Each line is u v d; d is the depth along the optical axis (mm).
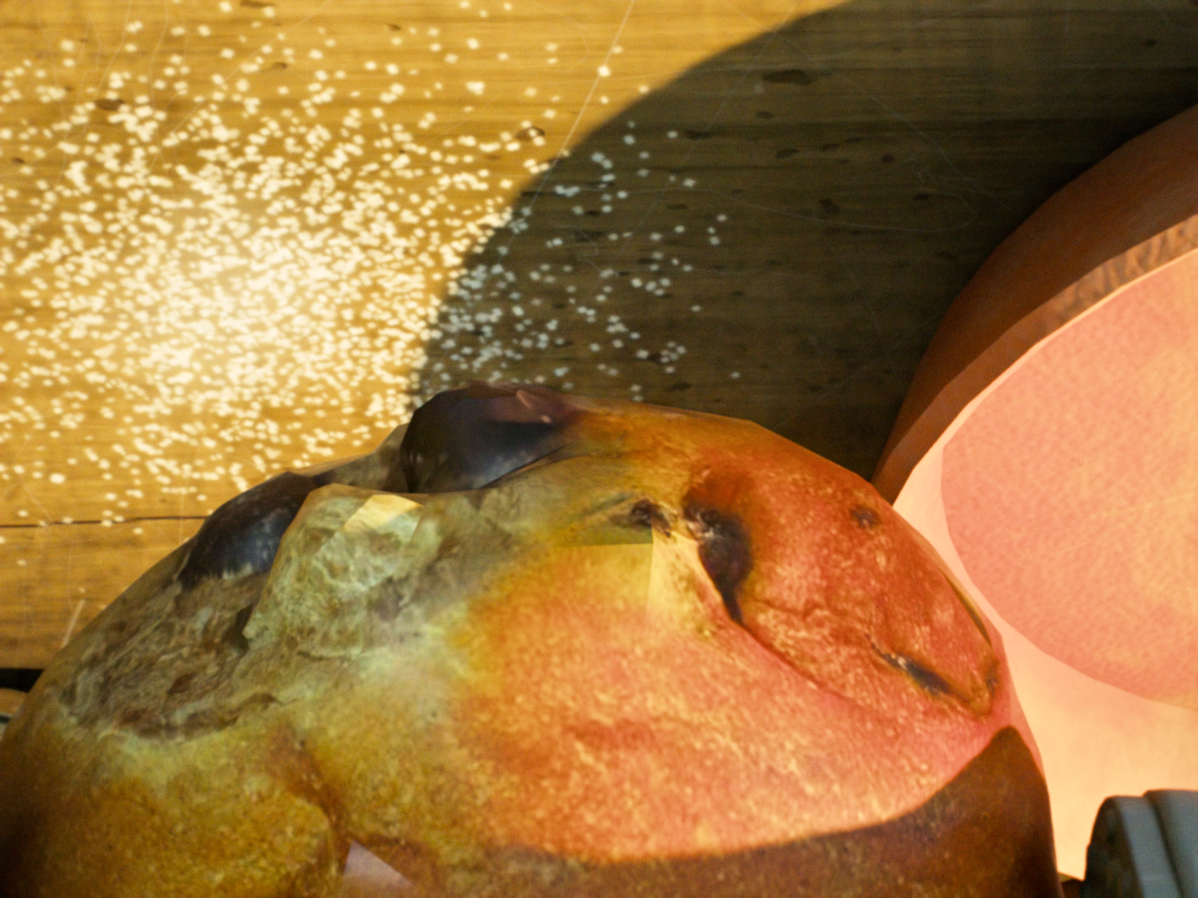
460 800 257
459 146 336
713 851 258
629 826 257
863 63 329
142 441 371
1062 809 398
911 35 326
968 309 341
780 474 280
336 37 323
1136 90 334
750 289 355
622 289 354
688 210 345
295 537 269
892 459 337
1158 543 384
